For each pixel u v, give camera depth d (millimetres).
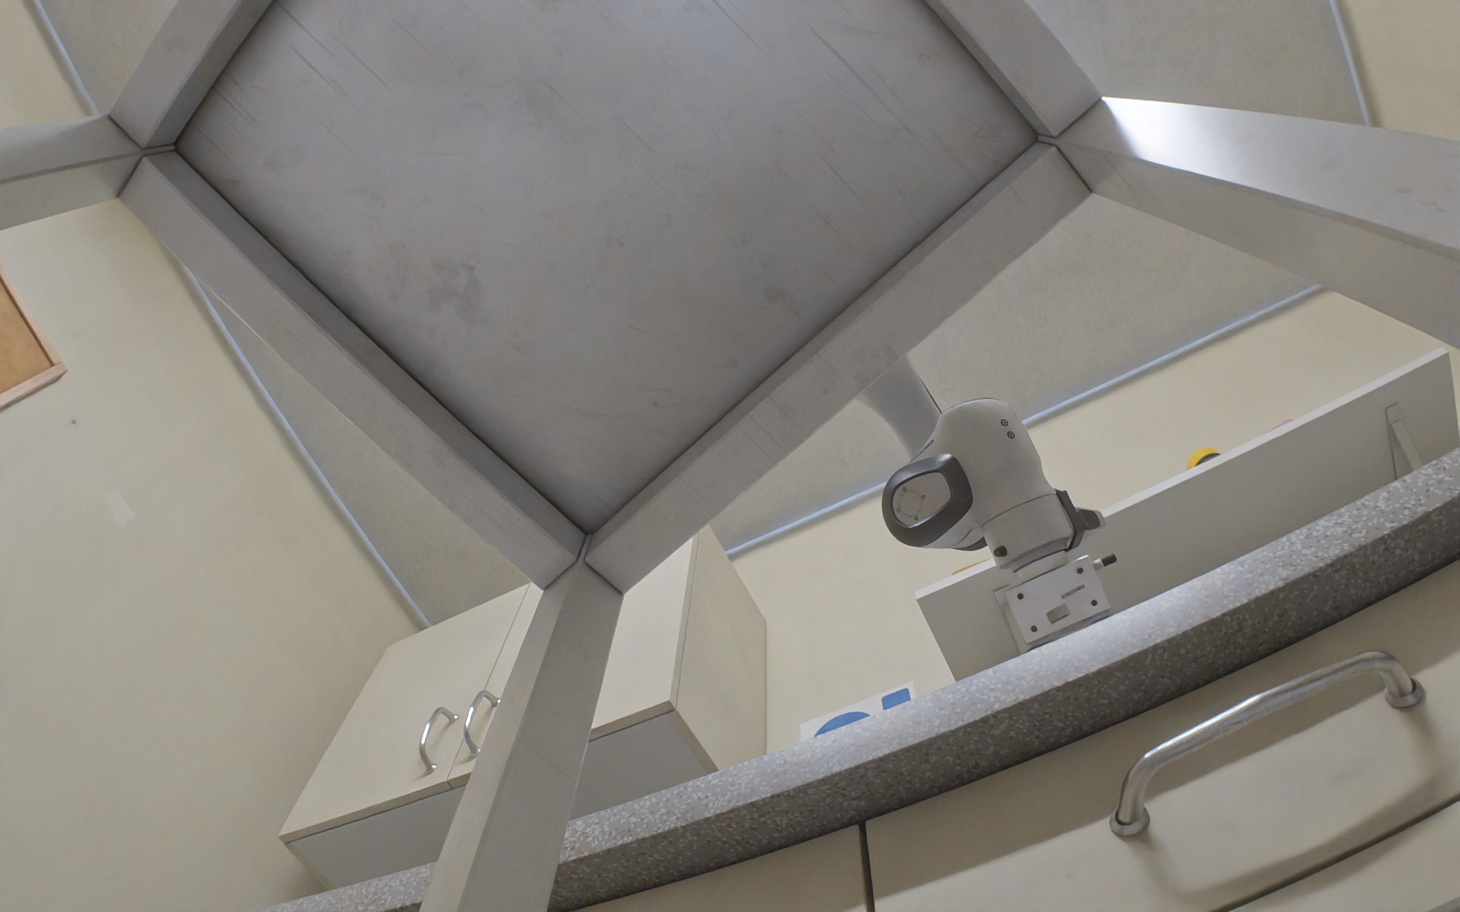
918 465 940
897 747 498
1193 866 376
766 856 525
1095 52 1730
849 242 434
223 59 391
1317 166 197
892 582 1771
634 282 446
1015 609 869
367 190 428
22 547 1282
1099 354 2008
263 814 1552
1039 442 1956
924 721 505
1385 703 387
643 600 1525
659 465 487
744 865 526
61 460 1429
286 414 2134
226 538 1782
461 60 401
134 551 1525
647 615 1470
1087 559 852
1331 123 204
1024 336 1998
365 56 400
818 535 2091
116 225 1774
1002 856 441
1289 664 445
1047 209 393
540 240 438
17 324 1407
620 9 391
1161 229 1880
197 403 1851
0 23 1554
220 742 1534
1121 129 325
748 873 519
